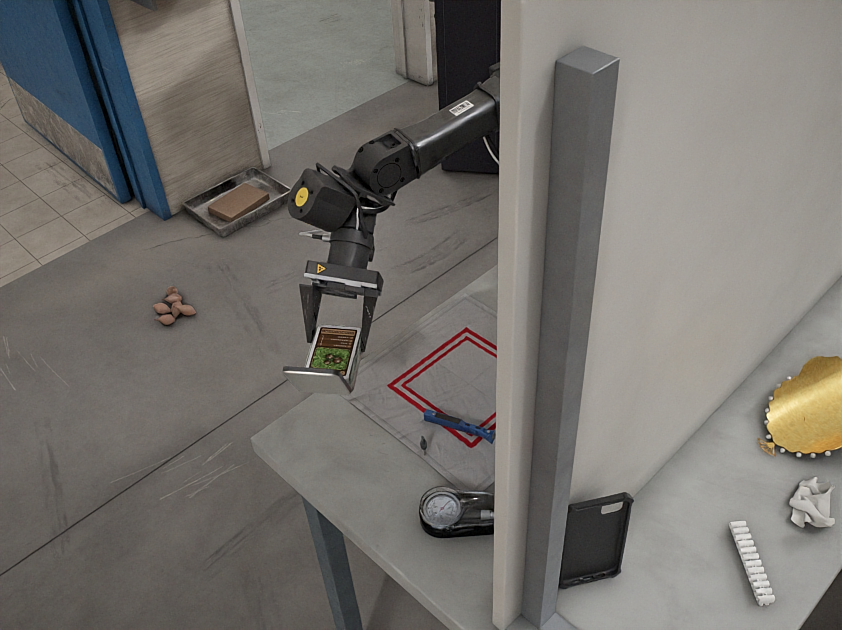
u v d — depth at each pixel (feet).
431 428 4.116
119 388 8.323
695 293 3.069
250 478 7.410
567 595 3.416
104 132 10.127
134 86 9.358
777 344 4.408
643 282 2.657
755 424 4.032
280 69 13.557
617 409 3.038
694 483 3.796
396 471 3.937
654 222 2.503
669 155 2.363
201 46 9.736
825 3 2.696
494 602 3.201
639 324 2.802
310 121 12.195
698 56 2.211
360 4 15.460
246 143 10.890
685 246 2.777
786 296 4.075
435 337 4.602
